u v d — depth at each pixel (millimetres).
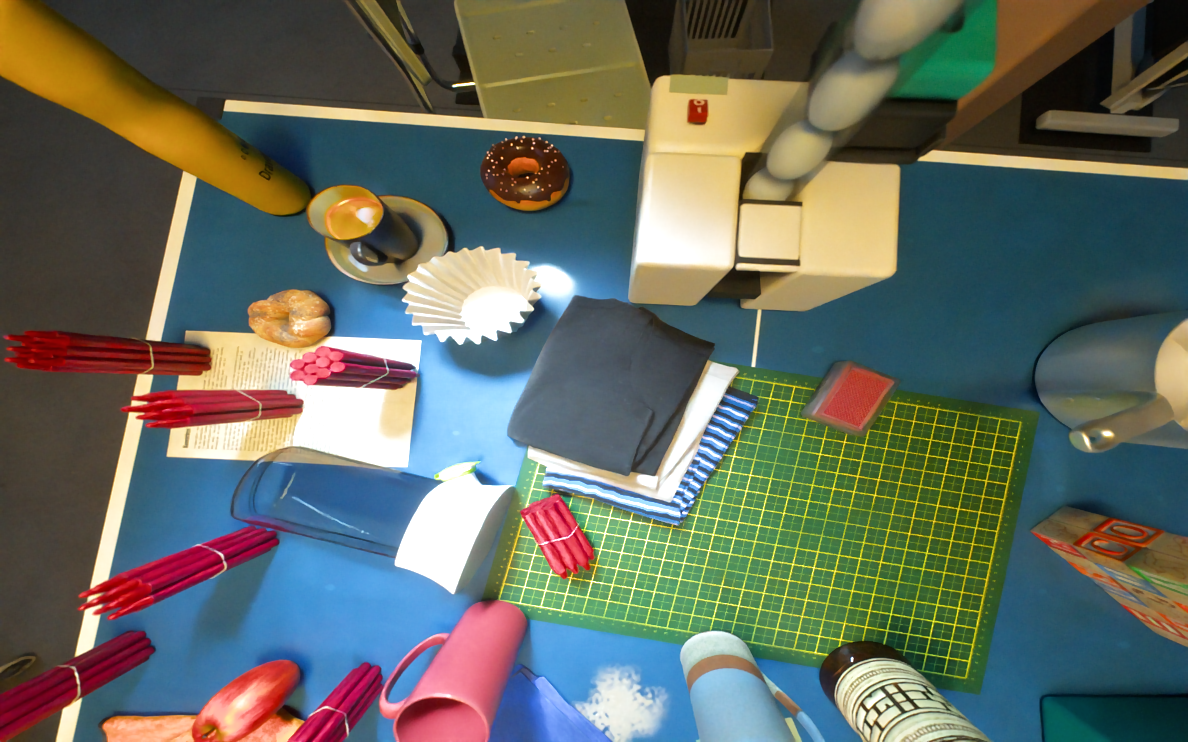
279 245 343
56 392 1096
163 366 299
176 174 1139
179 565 259
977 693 313
